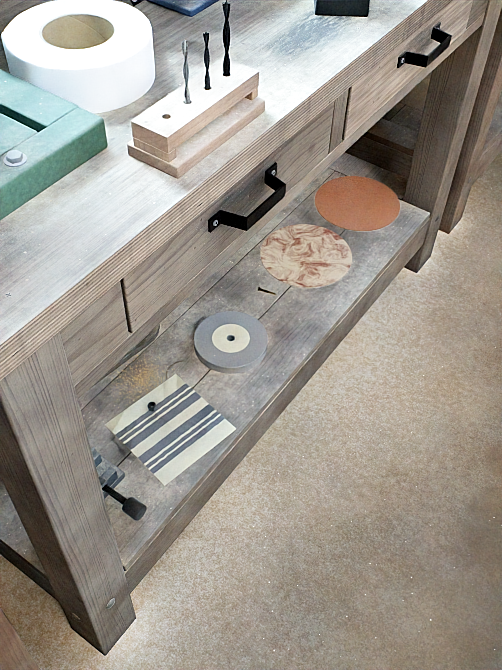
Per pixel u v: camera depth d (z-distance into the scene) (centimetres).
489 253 190.2
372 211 168.8
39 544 97.5
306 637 126.0
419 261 181.5
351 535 138.4
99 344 77.3
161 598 129.8
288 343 142.7
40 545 97.6
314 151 99.4
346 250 160.0
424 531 139.3
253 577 132.6
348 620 128.0
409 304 177.7
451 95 148.4
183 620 127.4
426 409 157.6
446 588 132.2
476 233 195.1
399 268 168.9
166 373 137.1
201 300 149.6
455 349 168.8
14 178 65.2
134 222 66.7
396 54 107.6
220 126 74.3
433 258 188.4
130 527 117.0
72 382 75.6
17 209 67.5
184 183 70.6
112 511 118.8
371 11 94.4
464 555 136.3
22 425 71.7
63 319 62.4
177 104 71.5
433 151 159.2
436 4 100.1
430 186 165.4
